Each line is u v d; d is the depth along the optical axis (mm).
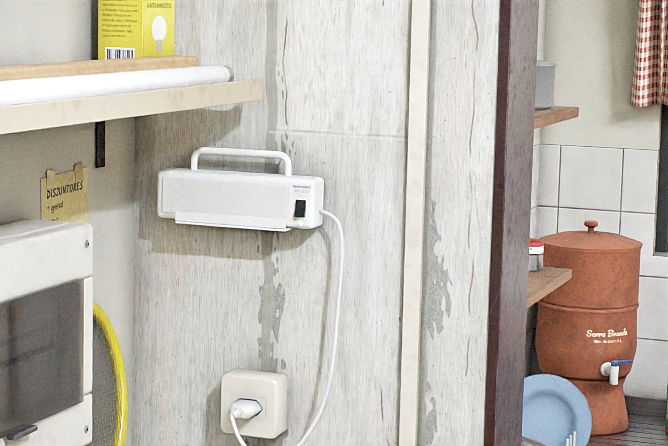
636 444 3747
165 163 2038
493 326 1914
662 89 3915
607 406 3823
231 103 1853
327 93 1955
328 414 2003
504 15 1867
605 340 3776
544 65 3266
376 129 1939
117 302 2036
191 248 2040
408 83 1919
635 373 4028
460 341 1934
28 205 1824
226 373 2014
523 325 2019
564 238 3810
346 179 1959
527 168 1983
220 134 2008
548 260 3810
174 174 1989
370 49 1930
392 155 1936
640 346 4016
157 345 2071
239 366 2036
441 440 1957
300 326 2002
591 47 3972
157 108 1683
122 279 2044
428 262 1936
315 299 1991
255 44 1979
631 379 4033
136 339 2081
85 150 1935
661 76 3862
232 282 2026
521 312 2005
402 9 1911
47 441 1728
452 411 1948
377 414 1981
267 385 1987
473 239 1914
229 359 2039
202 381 2056
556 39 3998
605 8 3949
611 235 3841
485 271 1914
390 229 1948
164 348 2069
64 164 1892
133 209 2059
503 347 1934
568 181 4029
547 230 4061
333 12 1940
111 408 2041
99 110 1570
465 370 1936
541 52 3989
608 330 3775
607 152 3988
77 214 1925
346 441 1999
